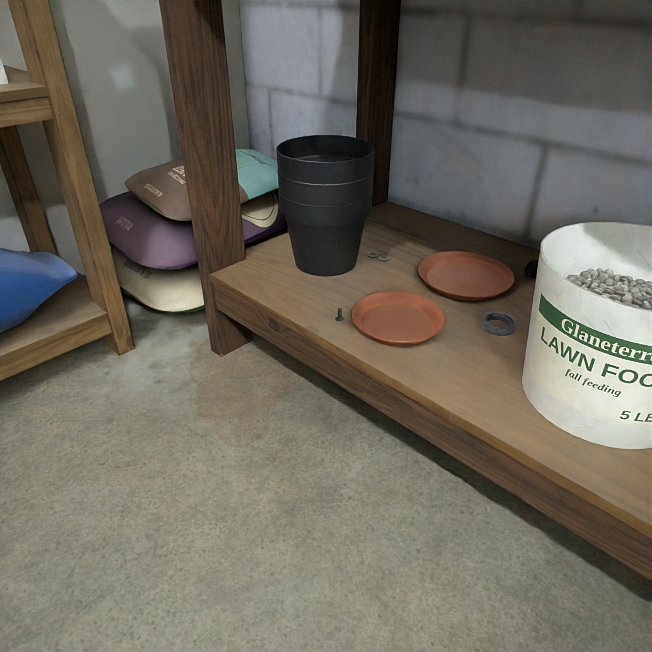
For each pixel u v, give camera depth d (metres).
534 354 0.672
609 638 0.647
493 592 0.695
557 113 0.974
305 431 0.937
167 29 0.793
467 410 0.693
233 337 1.118
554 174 1.022
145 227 1.156
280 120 1.501
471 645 0.640
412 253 1.078
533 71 0.974
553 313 0.610
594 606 0.679
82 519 0.787
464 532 0.769
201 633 0.652
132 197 1.244
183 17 0.780
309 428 0.943
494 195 1.128
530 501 0.663
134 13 1.252
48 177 1.256
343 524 0.780
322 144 1.001
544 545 0.751
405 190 1.289
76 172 0.910
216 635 0.650
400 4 1.090
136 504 0.809
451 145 1.153
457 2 1.021
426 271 0.994
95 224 0.970
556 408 0.658
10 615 0.670
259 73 1.485
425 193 1.251
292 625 0.660
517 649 0.636
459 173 1.166
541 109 0.991
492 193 1.130
